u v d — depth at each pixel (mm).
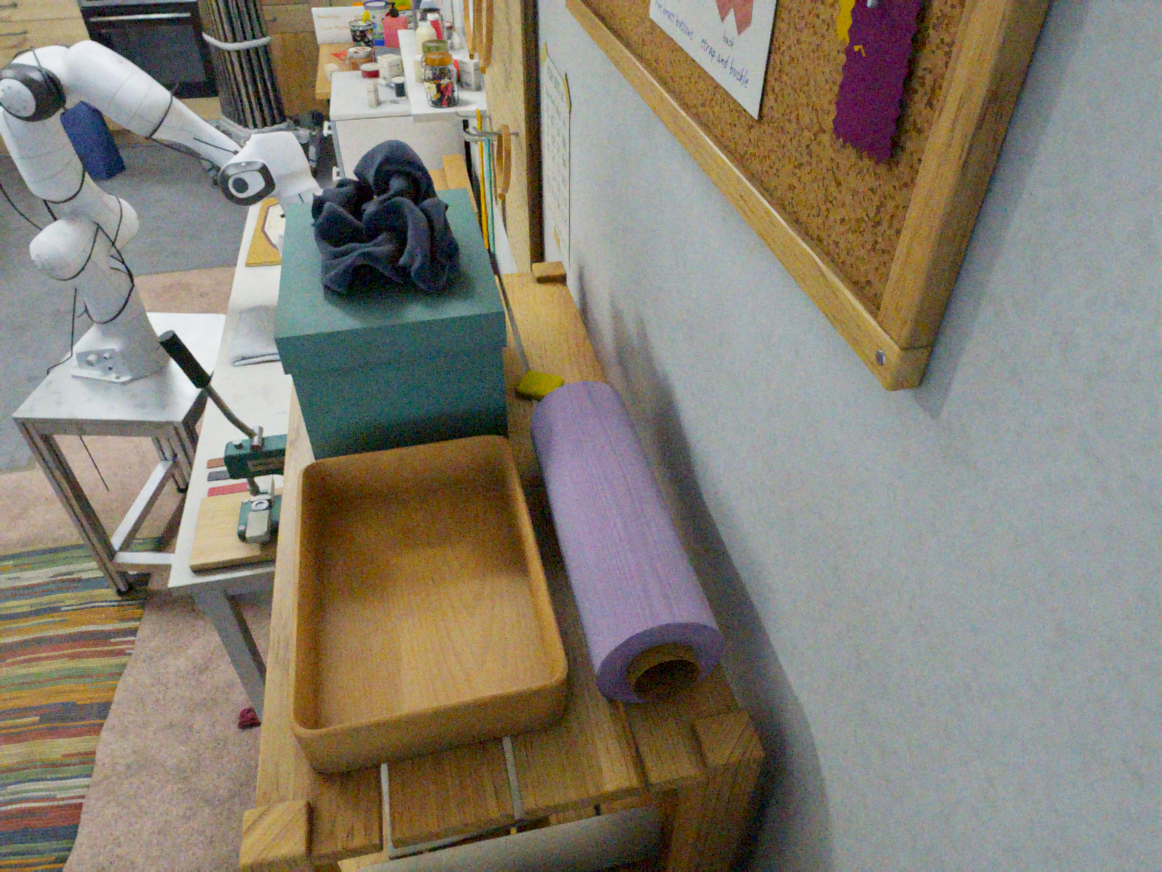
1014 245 276
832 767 481
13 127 1548
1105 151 235
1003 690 314
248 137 4086
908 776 395
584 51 853
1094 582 261
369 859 743
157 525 2407
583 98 888
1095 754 271
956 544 332
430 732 519
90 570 2270
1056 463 271
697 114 527
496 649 599
